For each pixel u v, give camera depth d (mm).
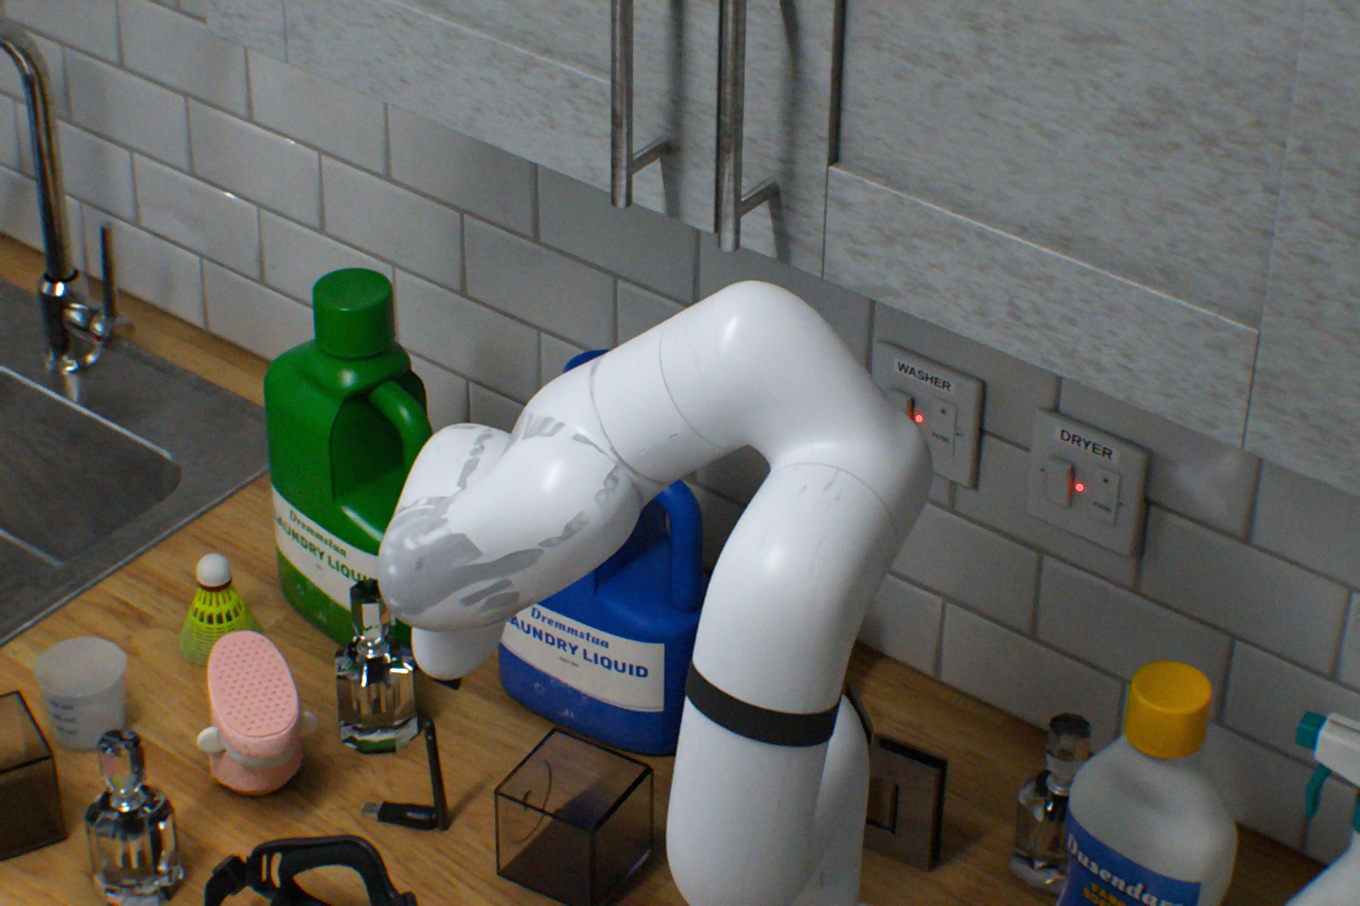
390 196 2264
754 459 2141
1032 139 1435
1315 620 1878
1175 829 1728
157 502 2383
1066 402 1927
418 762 2048
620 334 2170
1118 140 1402
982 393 1971
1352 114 1303
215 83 2336
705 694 1491
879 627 2140
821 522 1458
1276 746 1949
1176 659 1970
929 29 1443
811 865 1588
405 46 1679
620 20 1501
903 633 2127
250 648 1995
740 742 1494
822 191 1528
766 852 1536
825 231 1540
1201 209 1390
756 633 1454
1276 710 1935
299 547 2134
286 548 2154
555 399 1573
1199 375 1427
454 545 1570
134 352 2468
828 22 1472
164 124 2403
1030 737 2081
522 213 2177
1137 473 1901
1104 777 1755
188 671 2125
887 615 2129
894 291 1529
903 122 1482
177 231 2459
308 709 2093
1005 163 1452
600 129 1610
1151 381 1448
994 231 1467
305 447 2068
